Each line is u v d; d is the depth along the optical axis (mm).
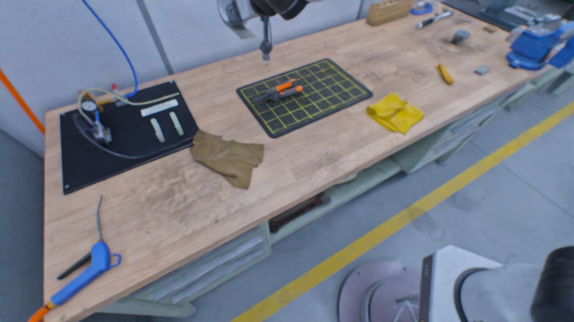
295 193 630
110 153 626
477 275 584
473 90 883
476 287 555
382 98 834
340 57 1010
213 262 762
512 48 980
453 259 652
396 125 769
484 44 1075
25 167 823
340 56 1014
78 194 626
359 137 746
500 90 884
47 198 619
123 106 811
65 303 482
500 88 891
